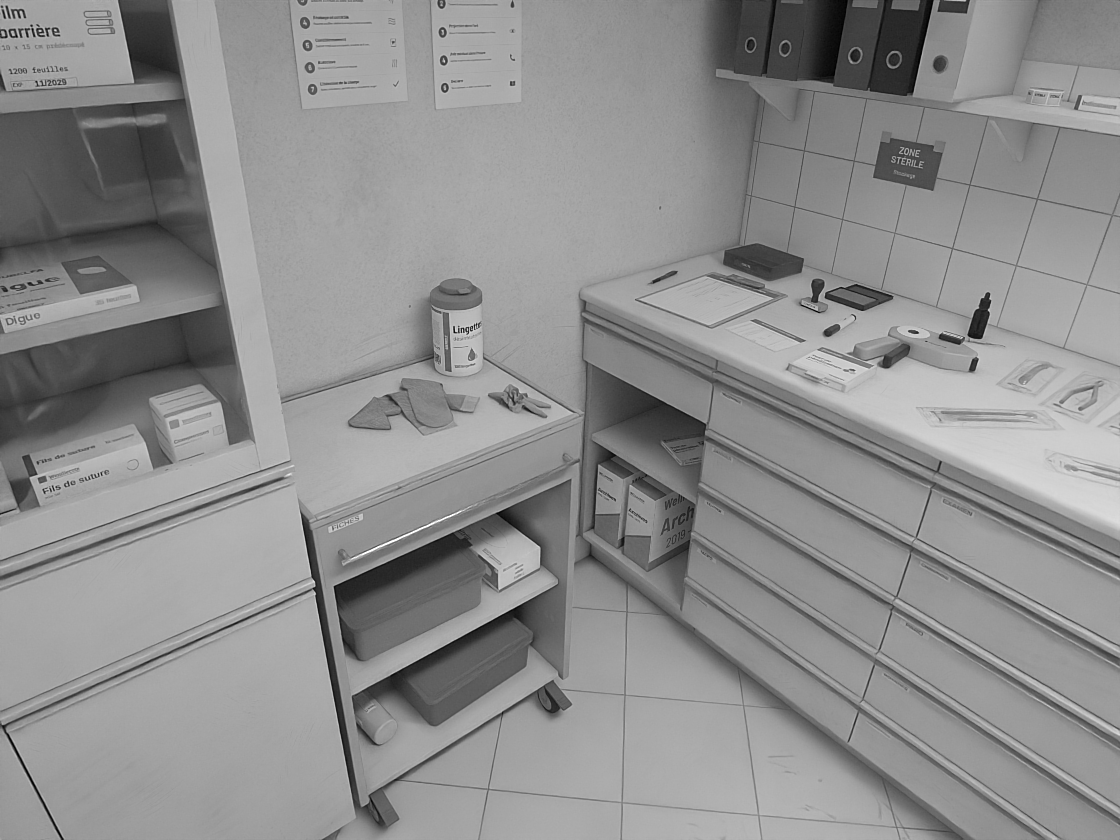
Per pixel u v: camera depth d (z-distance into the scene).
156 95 0.845
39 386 1.228
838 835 1.634
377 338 1.618
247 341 0.997
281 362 1.499
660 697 1.948
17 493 1.009
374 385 1.590
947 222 1.805
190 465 1.014
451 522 1.393
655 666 2.037
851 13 1.536
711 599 1.919
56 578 0.956
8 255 1.089
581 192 1.820
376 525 1.281
